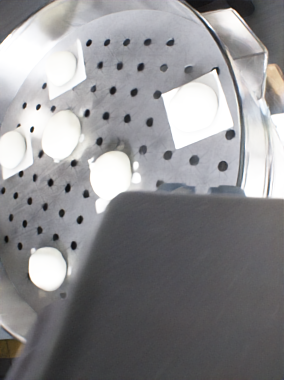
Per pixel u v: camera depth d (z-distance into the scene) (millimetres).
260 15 636
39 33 646
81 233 591
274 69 540
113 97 593
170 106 506
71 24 647
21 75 708
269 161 467
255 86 455
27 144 685
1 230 696
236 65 426
